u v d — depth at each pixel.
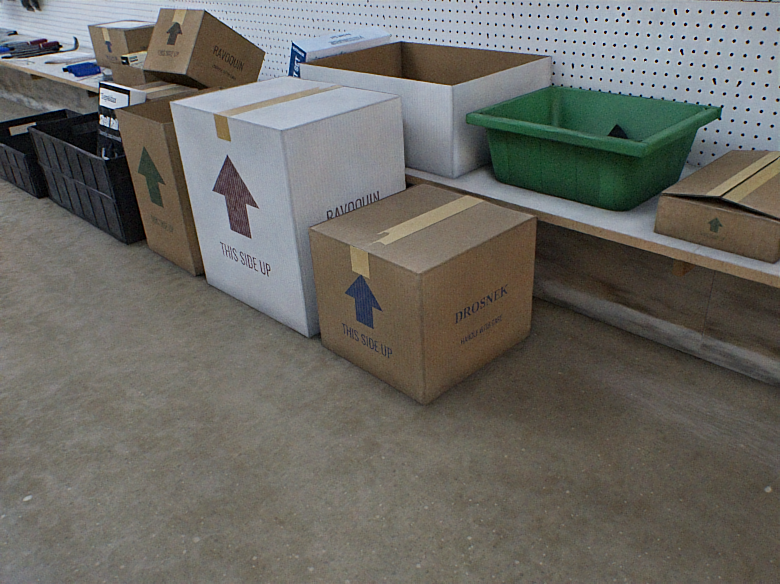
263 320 1.545
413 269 1.131
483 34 1.765
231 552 0.979
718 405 1.205
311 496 1.065
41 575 0.963
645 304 1.371
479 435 1.168
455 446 1.147
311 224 1.373
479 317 1.274
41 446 1.205
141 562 0.973
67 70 2.920
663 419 1.180
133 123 1.682
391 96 1.441
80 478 1.129
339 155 1.371
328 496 1.063
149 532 1.020
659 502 1.018
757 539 0.952
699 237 1.148
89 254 1.914
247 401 1.286
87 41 3.506
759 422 1.161
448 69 1.859
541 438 1.153
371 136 1.419
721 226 1.115
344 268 1.267
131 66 2.382
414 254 1.180
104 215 1.992
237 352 1.435
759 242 1.081
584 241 1.419
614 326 1.446
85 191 2.040
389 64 1.937
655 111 1.424
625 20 1.491
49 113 2.791
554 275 1.509
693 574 0.908
